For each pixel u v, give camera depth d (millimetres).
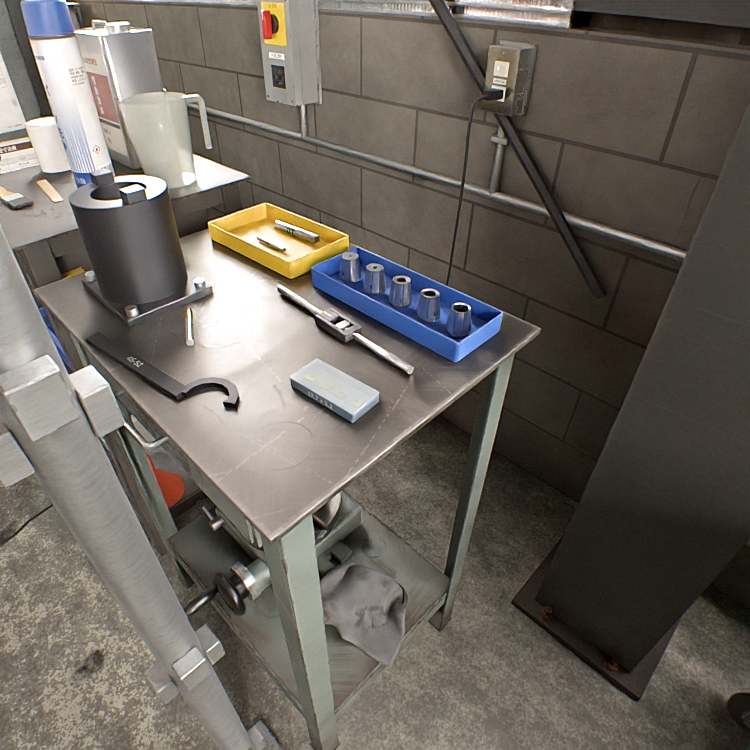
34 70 1567
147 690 1119
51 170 1057
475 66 1099
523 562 1377
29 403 293
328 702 852
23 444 333
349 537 1227
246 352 653
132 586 459
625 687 1110
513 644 1207
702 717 1074
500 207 1262
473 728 1068
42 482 363
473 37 1108
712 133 880
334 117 1520
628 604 1041
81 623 1233
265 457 516
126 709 1087
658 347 754
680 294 697
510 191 1222
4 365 293
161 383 593
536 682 1139
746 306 643
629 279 1112
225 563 1169
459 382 609
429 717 1085
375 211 1581
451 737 1055
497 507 1518
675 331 725
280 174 1837
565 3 949
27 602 1270
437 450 1695
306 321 709
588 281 1140
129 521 427
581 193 1101
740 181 587
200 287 752
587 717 1081
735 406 709
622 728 1063
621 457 891
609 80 959
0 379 289
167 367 628
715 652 1183
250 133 1853
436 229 1441
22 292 290
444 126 1268
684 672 1149
